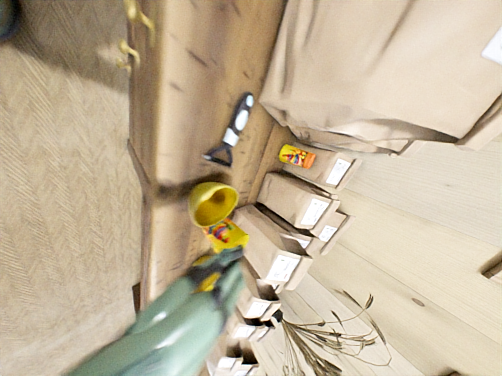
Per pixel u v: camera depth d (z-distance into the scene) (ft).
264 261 1.049
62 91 1.452
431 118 0.561
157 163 0.585
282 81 0.802
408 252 1.669
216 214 0.854
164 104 0.500
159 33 0.463
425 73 0.487
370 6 0.484
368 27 0.498
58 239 1.956
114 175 2.117
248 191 1.351
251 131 0.959
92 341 3.217
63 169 1.699
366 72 0.515
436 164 1.491
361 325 2.038
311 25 0.614
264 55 0.744
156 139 0.568
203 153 0.730
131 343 0.195
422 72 0.487
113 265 2.765
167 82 0.475
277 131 1.249
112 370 0.172
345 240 2.125
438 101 0.522
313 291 2.523
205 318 0.246
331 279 2.296
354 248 2.049
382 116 0.548
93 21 1.408
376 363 1.938
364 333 2.017
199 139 0.673
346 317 2.170
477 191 1.331
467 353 1.416
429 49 0.455
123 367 0.176
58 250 2.010
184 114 0.566
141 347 0.193
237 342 1.814
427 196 1.545
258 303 1.308
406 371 1.733
